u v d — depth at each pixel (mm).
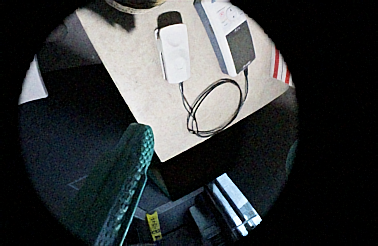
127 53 143
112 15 116
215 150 1091
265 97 286
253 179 761
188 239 4458
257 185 738
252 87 249
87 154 1253
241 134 668
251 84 242
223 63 177
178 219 4088
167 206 2871
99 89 946
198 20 144
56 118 946
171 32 125
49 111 895
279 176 511
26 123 864
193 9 135
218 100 236
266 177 620
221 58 171
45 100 841
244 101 256
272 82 264
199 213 3242
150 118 207
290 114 358
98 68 861
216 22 127
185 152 1180
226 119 278
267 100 297
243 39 147
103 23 117
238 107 269
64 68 770
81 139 1134
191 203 3397
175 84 187
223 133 849
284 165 460
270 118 458
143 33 136
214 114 255
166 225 4088
